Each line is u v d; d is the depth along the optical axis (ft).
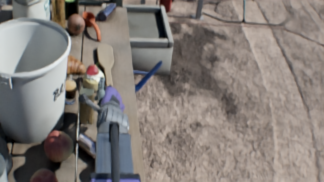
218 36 10.220
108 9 5.526
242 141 7.386
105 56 4.779
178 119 7.653
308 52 10.210
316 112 8.304
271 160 7.086
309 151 7.359
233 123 7.742
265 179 6.724
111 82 4.408
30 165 3.464
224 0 11.921
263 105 8.277
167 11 10.851
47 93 3.375
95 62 4.759
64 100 3.827
